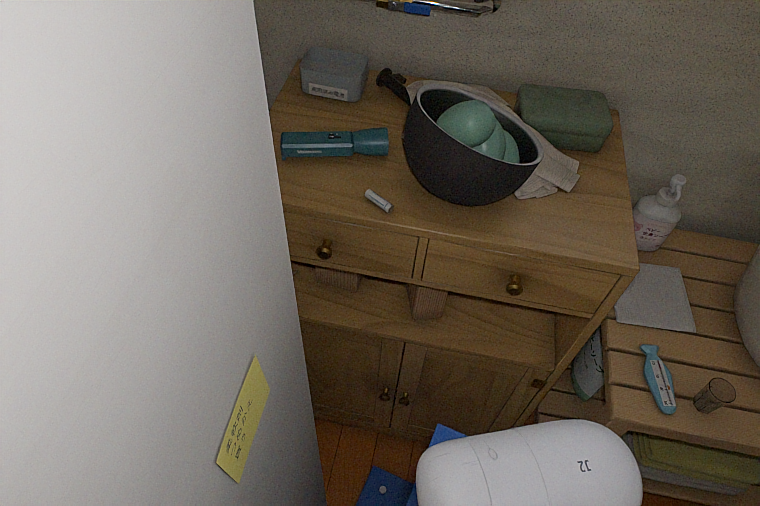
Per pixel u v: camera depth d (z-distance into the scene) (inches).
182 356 9.95
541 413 54.35
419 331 40.65
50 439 6.46
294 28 38.61
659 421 34.06
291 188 31.49
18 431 5.87
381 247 32.03
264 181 12.75
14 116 5.01
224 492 14.27
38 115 5.31
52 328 6.14
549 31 34.85
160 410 9.43
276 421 19.06
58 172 5.76
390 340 40.95
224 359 12.31
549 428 16.22
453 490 14.52
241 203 11.51
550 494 14.53
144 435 8.98
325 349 44.92
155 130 7.55
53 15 5.24
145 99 7.15
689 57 34.16
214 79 9.08
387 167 32.96
